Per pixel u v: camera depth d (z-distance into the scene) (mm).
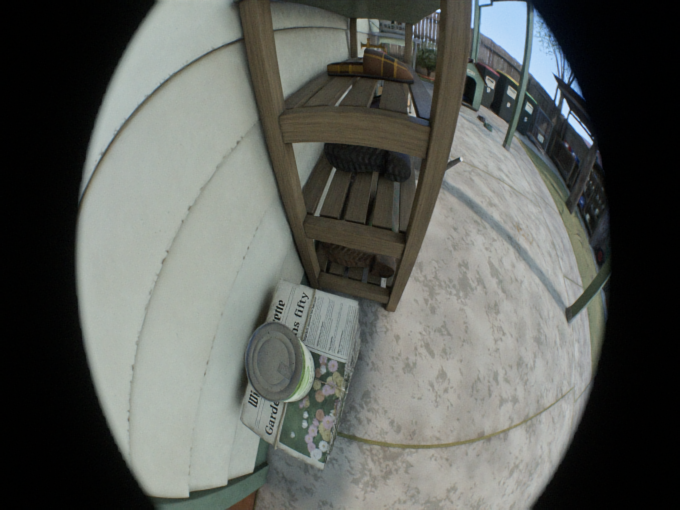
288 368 225
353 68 382
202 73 127
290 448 230
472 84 2079
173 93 95
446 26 104
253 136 289
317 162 629
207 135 176
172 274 157
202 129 164
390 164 493
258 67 199
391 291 583
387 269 606
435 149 236
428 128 223
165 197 127
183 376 159
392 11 342
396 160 477
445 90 168
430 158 250
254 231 339
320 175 563
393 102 272
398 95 300
